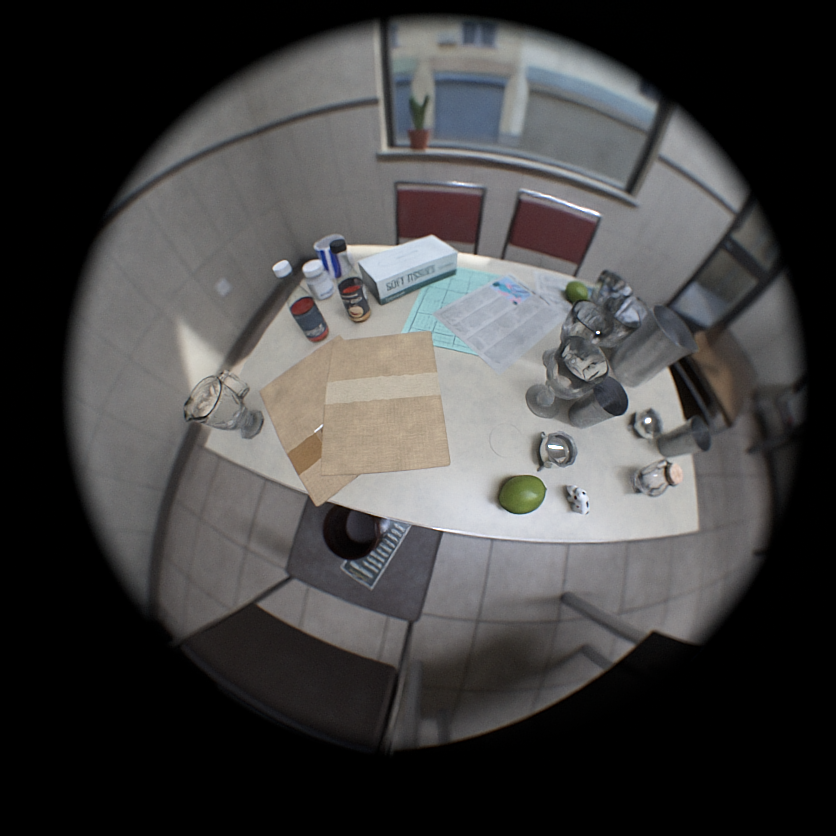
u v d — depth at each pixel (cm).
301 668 19.3
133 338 58.4
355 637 66.6
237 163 79.2
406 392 40.7
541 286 57.7
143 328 63.1
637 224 98.8
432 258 49.6
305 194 123.7
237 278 117.5
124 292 47.9
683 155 49.2
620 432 38.0
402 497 33.0
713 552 70.5
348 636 66.5
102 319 39.4
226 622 20.8
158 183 41.3
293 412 38.4
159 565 61.8
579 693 22.4
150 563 55.9
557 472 34.8
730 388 80.2
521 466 35.4
